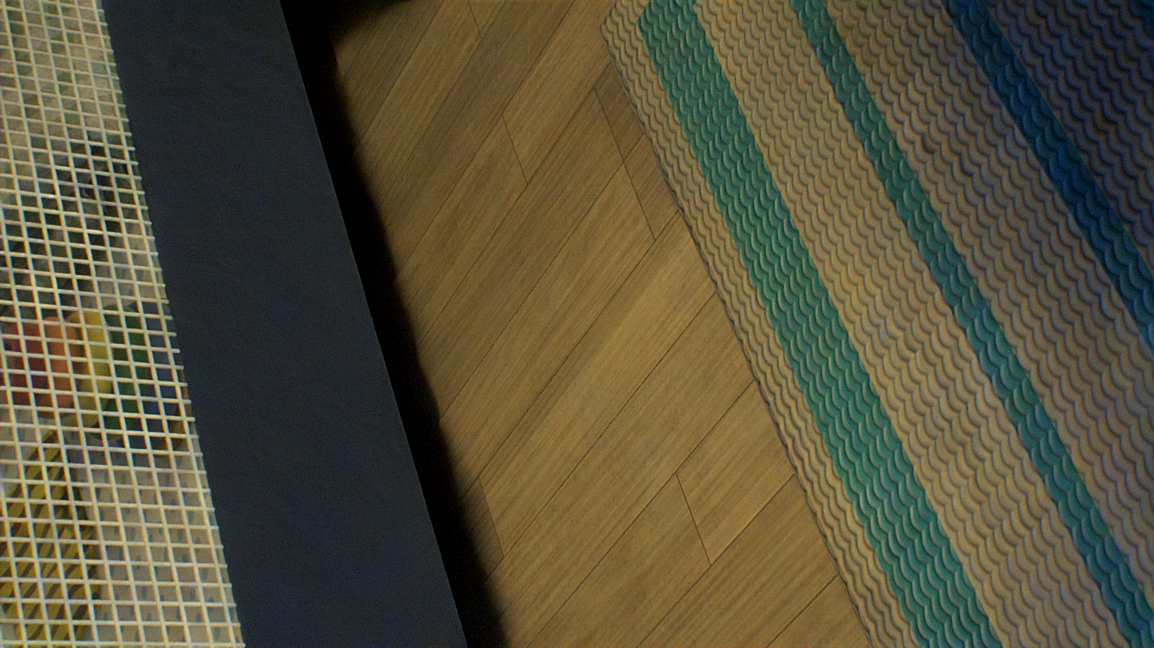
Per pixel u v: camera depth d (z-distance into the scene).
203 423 1.279
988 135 1.131
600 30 1.466
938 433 1.141
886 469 1.172
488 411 1.550
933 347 1.151
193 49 1.499
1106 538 1.034
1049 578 1.063
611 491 1.406
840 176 1.230
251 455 1.280
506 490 1.518
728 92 1.332
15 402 1.454
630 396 1.398
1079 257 1.068
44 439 1.725
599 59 1.469
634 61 1.423
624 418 1.401
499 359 1.543
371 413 1.350
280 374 1.335
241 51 1.522
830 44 1.251
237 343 1.335
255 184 1.438
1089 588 1.040
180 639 1.472
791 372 1.251
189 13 1.522
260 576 1.224
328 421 1.328
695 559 1.321
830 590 1.210
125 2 1.497
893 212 1.189
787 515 1.249
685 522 1.333
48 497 1.193
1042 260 1.089
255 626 1.200
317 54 1.853
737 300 1.302
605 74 1.460
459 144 1.624
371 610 1.246
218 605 1.200
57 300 1.291
